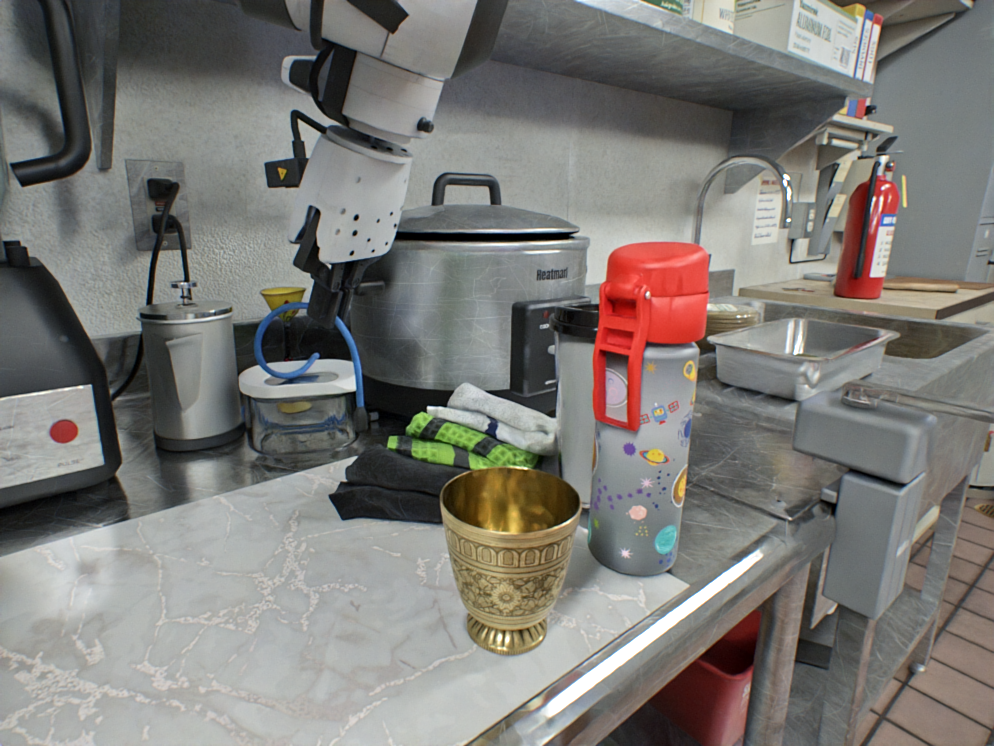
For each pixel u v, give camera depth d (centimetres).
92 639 35.2
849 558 51.6
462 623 36.6
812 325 104.5
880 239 155.3
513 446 53.4
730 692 99.7
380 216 52.4
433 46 36.0
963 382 104.2
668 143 145.2
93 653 34.1
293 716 29.9
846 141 190.7
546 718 30.5
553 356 67.5
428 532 46.9
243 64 81.2
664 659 35.9
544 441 52.6
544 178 121.2
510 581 31.3
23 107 67.8
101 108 64.7
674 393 37.6
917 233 210.3
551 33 90.4
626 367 37.8
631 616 37.3
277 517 49.0
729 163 141.6
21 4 66.1
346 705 30.5
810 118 146.1
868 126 170.9
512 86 111.3
